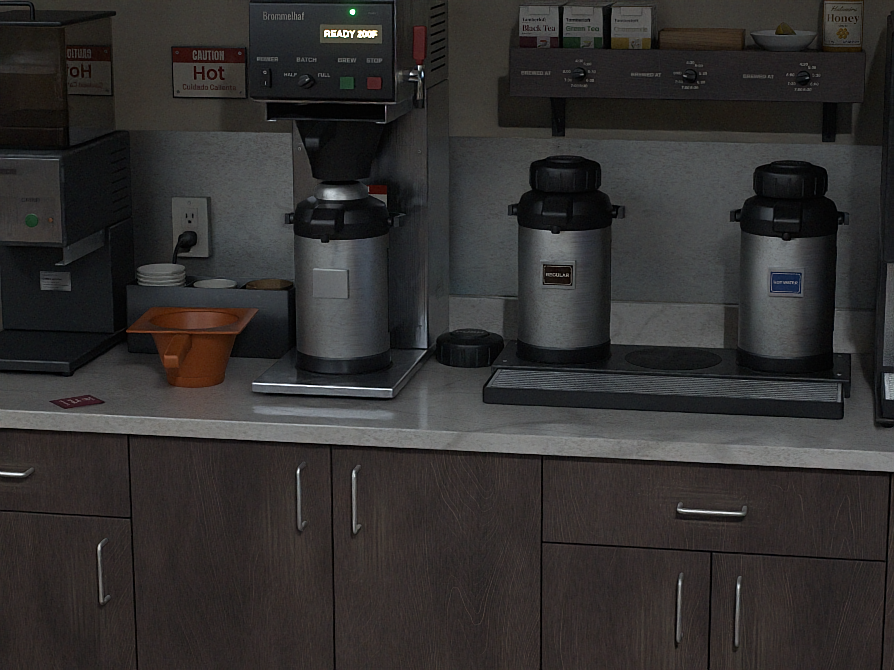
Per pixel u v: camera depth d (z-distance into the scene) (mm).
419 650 3463
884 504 3258
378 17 3399
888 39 3446
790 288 3523
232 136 4034
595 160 3907
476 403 3513
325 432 3381
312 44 3428
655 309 3916
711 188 3876
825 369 3592
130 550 3526
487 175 3953
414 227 3738
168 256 4112
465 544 3407
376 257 3577
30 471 3513
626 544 3354
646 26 3661
